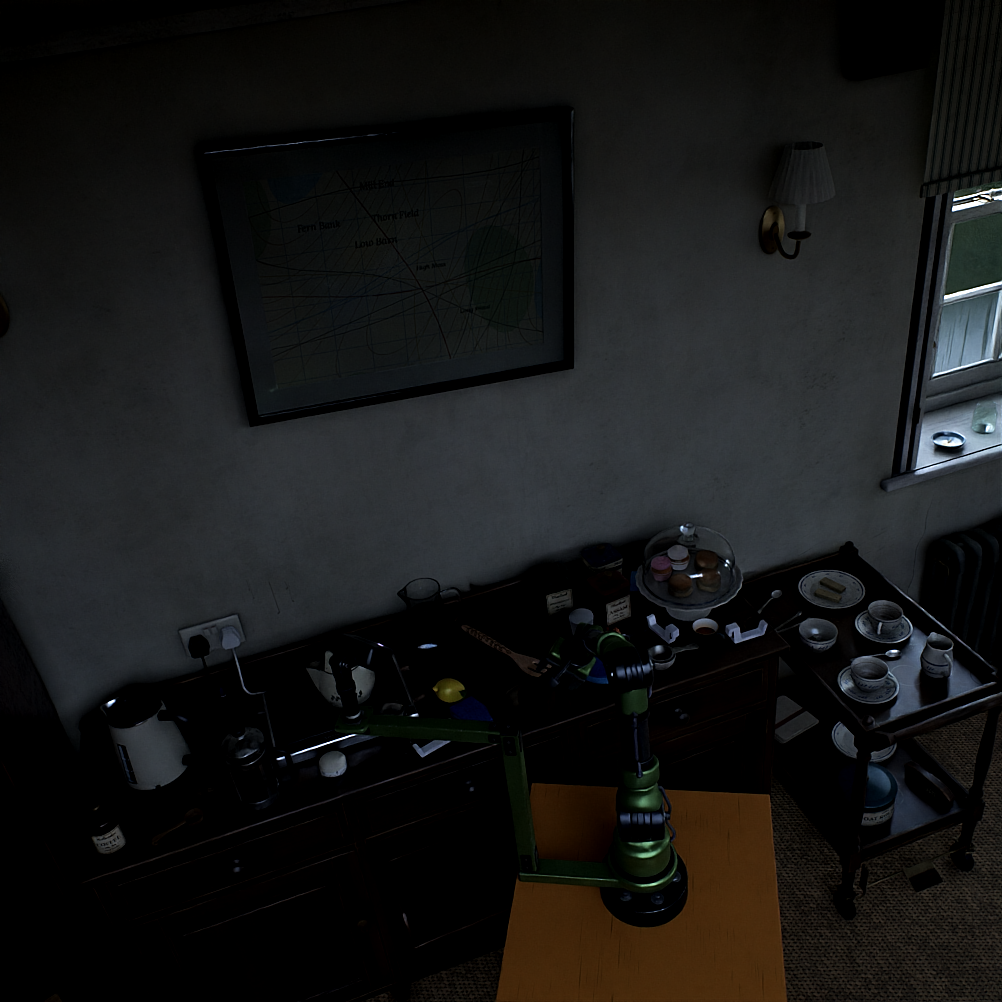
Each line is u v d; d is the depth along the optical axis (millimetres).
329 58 1926
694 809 2103
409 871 2908
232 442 2247
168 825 2182
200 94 1883
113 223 1943
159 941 2263
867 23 2190
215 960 2359
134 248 1978
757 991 1757
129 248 1975
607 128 2178
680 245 2378
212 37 1844
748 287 2500
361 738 2311
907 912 2774
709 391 2618
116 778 2318
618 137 2196
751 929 1858
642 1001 1764
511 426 2470
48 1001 1739
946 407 3314
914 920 2751
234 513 2335
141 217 1954
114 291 2005
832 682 2581
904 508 3086
